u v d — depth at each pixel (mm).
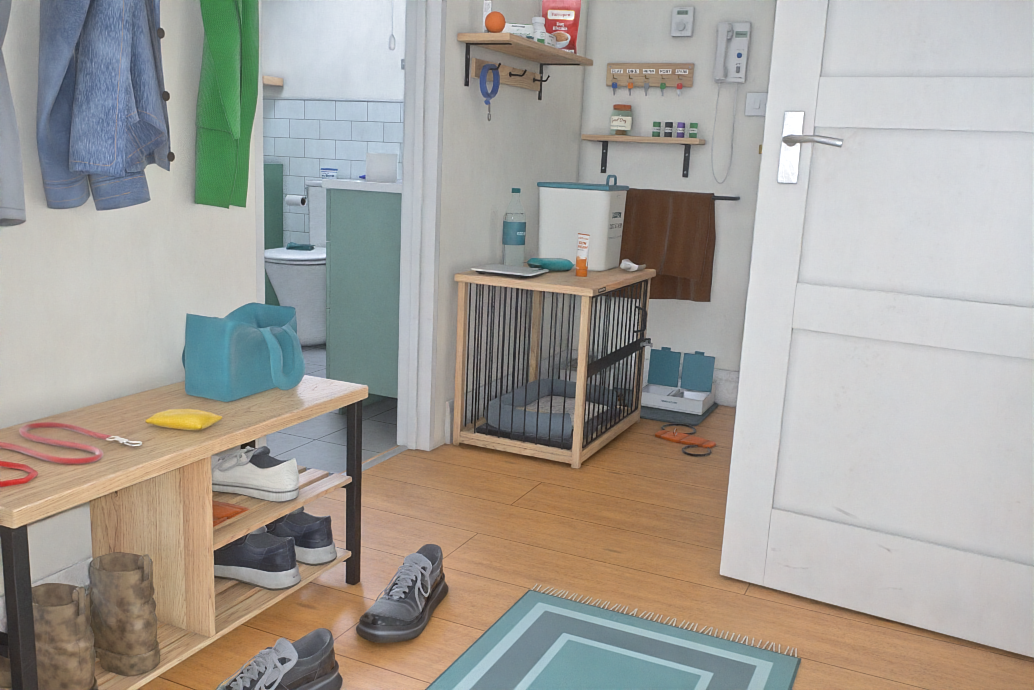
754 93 3565
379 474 2809
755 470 2129
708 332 3812
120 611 1525
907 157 1878
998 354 1841
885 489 2005
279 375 1863
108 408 1744
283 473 1853
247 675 1564
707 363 3733
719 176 3684
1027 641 1900
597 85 3828
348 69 4795
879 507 2018
